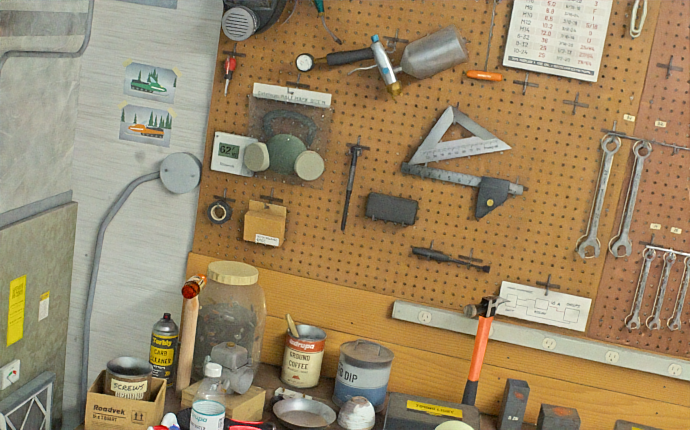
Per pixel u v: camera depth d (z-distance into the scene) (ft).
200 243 8.046
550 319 7.464
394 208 7.489
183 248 8.179
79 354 8.631
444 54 6.932
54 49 7.312
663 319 7.333
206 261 8.072
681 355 7.359
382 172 7.579
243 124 7.831
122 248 8.307
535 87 7.177
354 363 7.358
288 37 7.515
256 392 6.933
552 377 7.629
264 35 7.554
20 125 7.048
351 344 7.661
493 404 7.784
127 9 7.842
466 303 7.652
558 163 7.264
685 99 6.958
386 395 7.874
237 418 6.685
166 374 7.275
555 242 7.395
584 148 7.198
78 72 7.794
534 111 7.222
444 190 7.501
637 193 7.180
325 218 7.760
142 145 8.064
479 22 7.173
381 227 7.674
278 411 7.086
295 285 7.941
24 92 7.003
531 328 7.572
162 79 7.899
